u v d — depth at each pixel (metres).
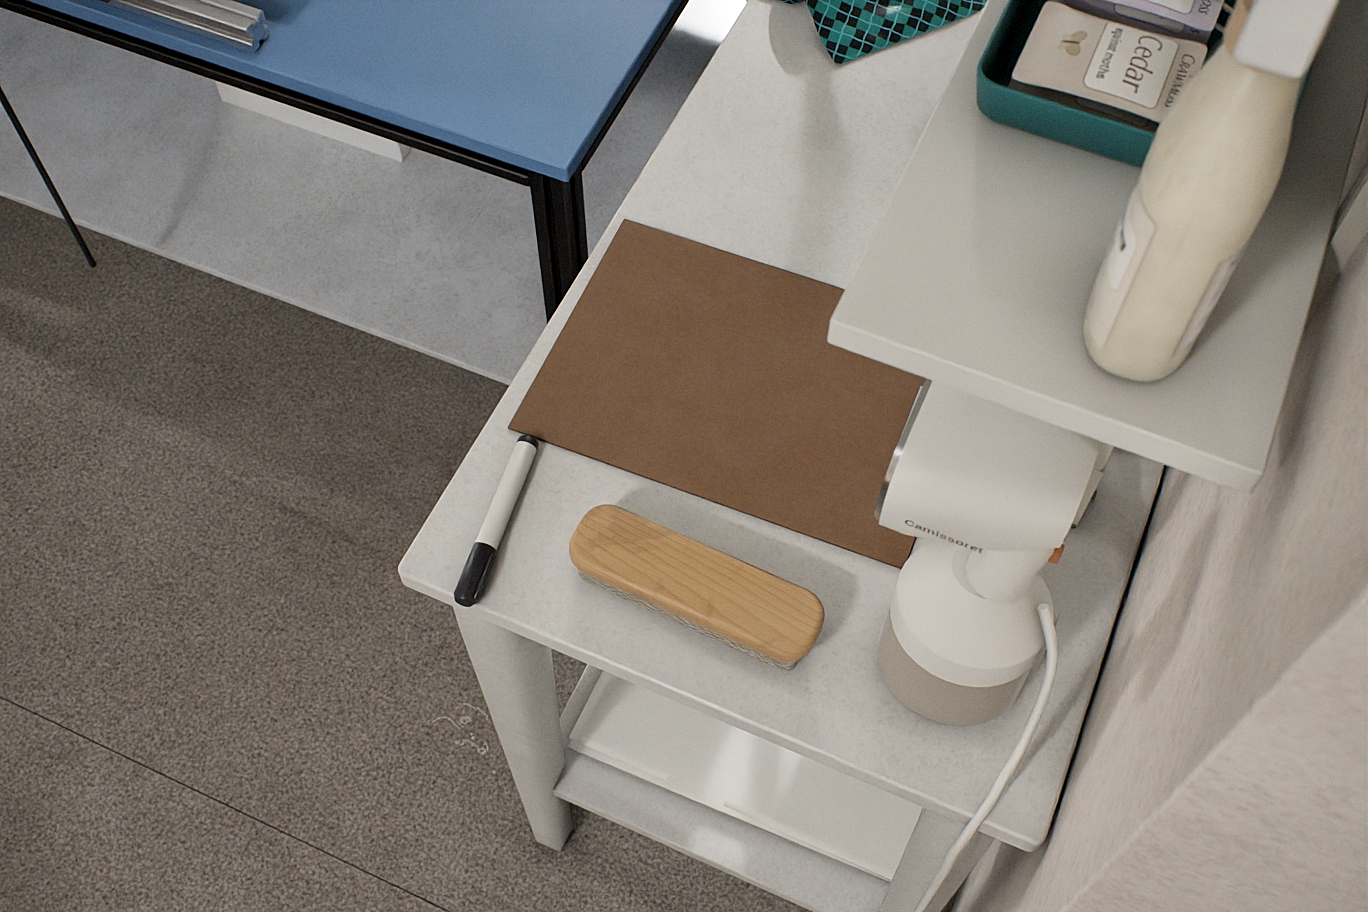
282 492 1.952
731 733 1.535
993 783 0.976
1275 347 0.651
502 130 1.330
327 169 1.949
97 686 1.805
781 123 1.292
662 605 1.009
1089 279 0.671
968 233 0.685
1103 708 0.949
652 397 1.134
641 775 1.511
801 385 1.141
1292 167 0.708
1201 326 0.613
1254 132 0.525
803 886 1.463
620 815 1.500
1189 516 0.895
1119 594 1.050
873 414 1.127
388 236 1.889
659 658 1.022
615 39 1.393
